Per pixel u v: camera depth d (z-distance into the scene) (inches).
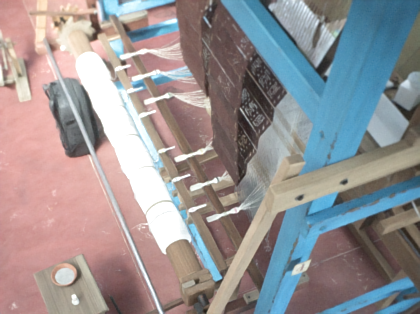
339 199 120.24
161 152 91.25
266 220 51.40
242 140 72.40
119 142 91.14
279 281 66.72
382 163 46.82
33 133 136.25
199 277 77.09
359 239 116.05
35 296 112.07
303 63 46.90
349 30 36.29
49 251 117.79
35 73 148.00
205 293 77.70
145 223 121.33
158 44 153.70
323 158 45.65
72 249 117.98
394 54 36.53
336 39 55.02
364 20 34.47
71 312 92.06
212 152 117.02
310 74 46.15
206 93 73.42
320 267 114.76
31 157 132.07
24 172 129.60
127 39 108.01
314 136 45.82
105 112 95.05
